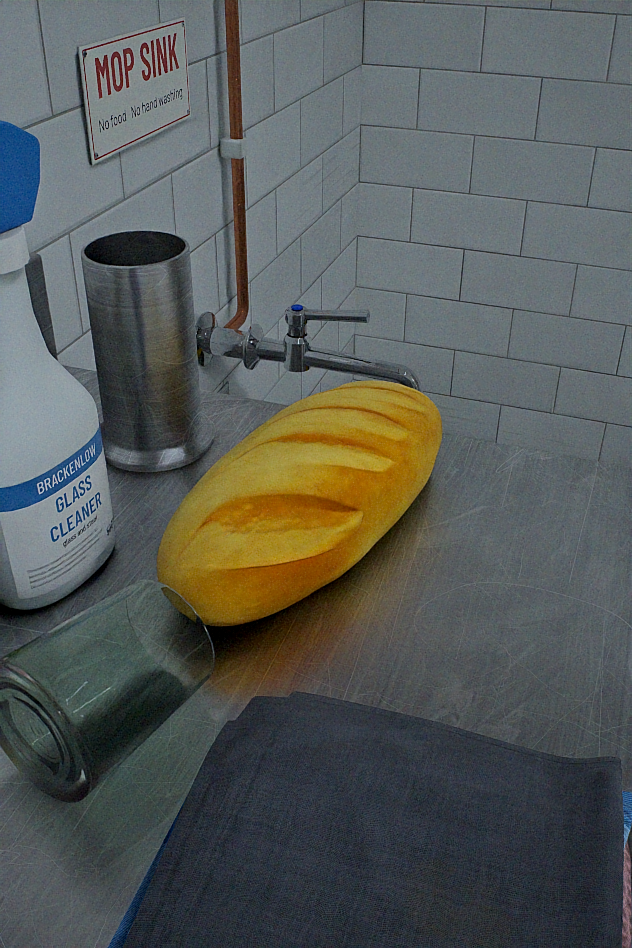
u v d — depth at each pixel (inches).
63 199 31.09
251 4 42.07
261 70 44.62
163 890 14.03
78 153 31.39
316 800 15.15
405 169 62.42
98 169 32.77
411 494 22.97
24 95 28.01
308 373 61.28
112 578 21.78
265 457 20.70
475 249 63.75
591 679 19.11
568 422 68.33
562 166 58.83
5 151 16.72
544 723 18.13
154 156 36.39
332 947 13.03
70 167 31.10
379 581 21.74
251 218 47.03
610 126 56.56
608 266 61.23
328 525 20.44
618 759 16.93
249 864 14.15
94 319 23.92
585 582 21.72
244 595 19.26
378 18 57.78
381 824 14.77
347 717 17.57
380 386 24.07
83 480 20.39
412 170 62.29
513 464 25.98
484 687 18.94
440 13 56.40
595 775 15.84
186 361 24.81
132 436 25.37
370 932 13.23
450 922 13.35
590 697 18.69
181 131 38.11
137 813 16.35
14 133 16.79
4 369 18.33
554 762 16.99
